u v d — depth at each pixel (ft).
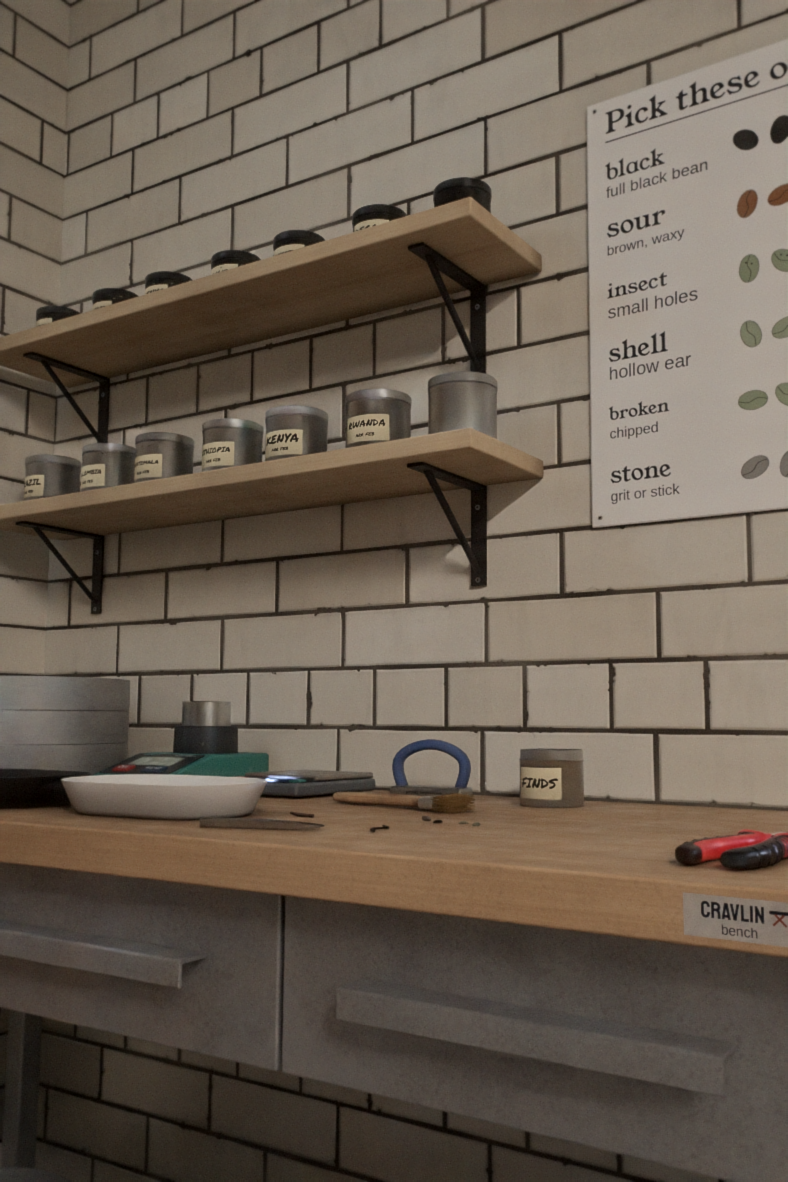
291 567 5.501
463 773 4.425
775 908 2.141
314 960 2.919
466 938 2.672
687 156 4.508
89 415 6.492
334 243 4.694
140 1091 5.705
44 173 6.724
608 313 4.634
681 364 4.429
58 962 3.311
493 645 4.807
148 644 6.017
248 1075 5.321
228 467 5.197
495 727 4.760
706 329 4.385
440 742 4.489
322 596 5.371
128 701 5.584
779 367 4.206
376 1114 4.897
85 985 3.394
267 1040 2.979
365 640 5.198
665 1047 2.268
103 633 6.230
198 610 5.832
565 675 4.599
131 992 3.282
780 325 4.221
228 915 3.102
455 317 4.812
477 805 4.171
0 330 6.378
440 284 4.719
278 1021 2.973
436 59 5.315
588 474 4.635
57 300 6.743
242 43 6.081
